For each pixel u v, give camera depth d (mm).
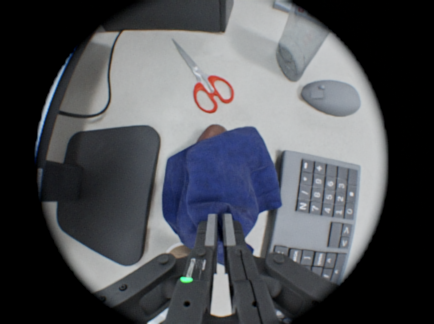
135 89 279
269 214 230
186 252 200
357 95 214
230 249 79
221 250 153
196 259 73
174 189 214
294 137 246
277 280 65
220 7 231
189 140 256
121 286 56
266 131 251
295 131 248
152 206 243
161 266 69
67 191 213
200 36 291
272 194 205
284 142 246
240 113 258
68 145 256
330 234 201
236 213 133
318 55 269
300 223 209
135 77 284
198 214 141
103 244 224
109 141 250
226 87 268
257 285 53
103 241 224
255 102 260
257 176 201
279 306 63
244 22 291
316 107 245
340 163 218
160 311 64
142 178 237
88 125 275
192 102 267
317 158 222
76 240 227
